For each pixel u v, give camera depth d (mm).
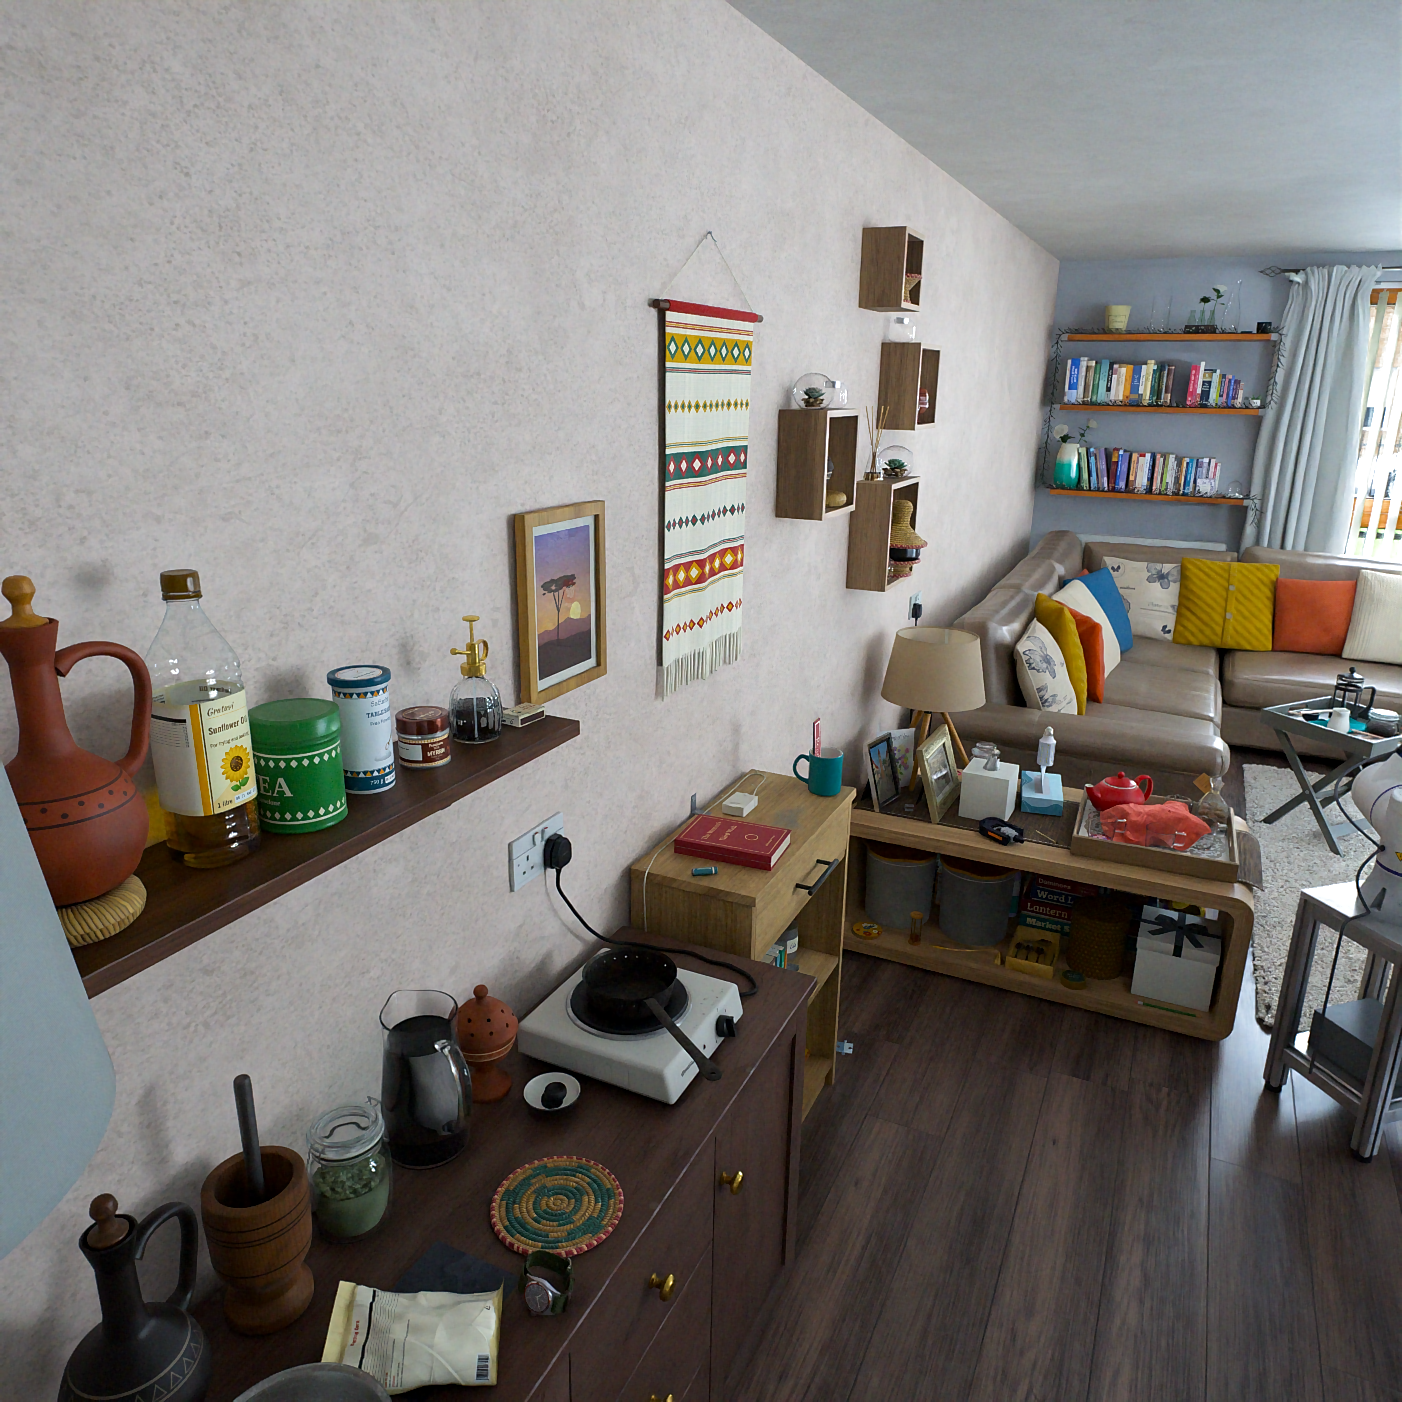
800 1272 2106
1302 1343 1967
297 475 1165
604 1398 1283
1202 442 5763
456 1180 1364
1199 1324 2003
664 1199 1340
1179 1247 2182
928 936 3280
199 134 999
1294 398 5435
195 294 1019
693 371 1971
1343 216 4171
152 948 881
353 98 1161
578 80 1534
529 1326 1156
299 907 1261
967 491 4452
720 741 2377
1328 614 5145
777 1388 1863
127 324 961
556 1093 1483
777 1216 1901
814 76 2326
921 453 3655
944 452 3967
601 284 1666
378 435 1269
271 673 1171
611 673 1875
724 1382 1736
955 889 3204
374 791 1198
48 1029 599
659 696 2063
